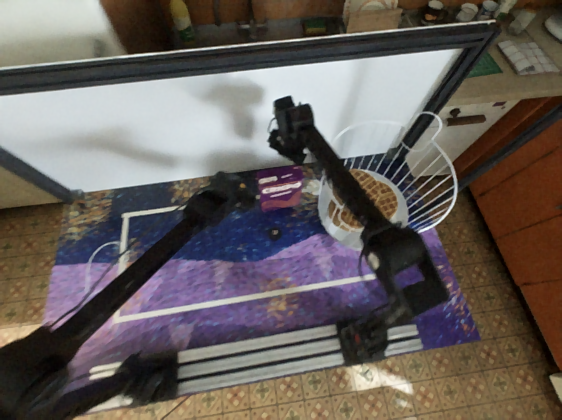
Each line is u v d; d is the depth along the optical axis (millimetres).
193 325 894
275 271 970
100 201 1081
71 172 965
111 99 711
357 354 773
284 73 723
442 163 1735
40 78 588
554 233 1328
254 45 633
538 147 1355
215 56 616
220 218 648
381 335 667
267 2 1225
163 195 1094
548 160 1315
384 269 408
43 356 339
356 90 821
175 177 1103
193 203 600
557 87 1162
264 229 1037
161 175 1074
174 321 899
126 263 978
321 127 958
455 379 1462
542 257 1400
